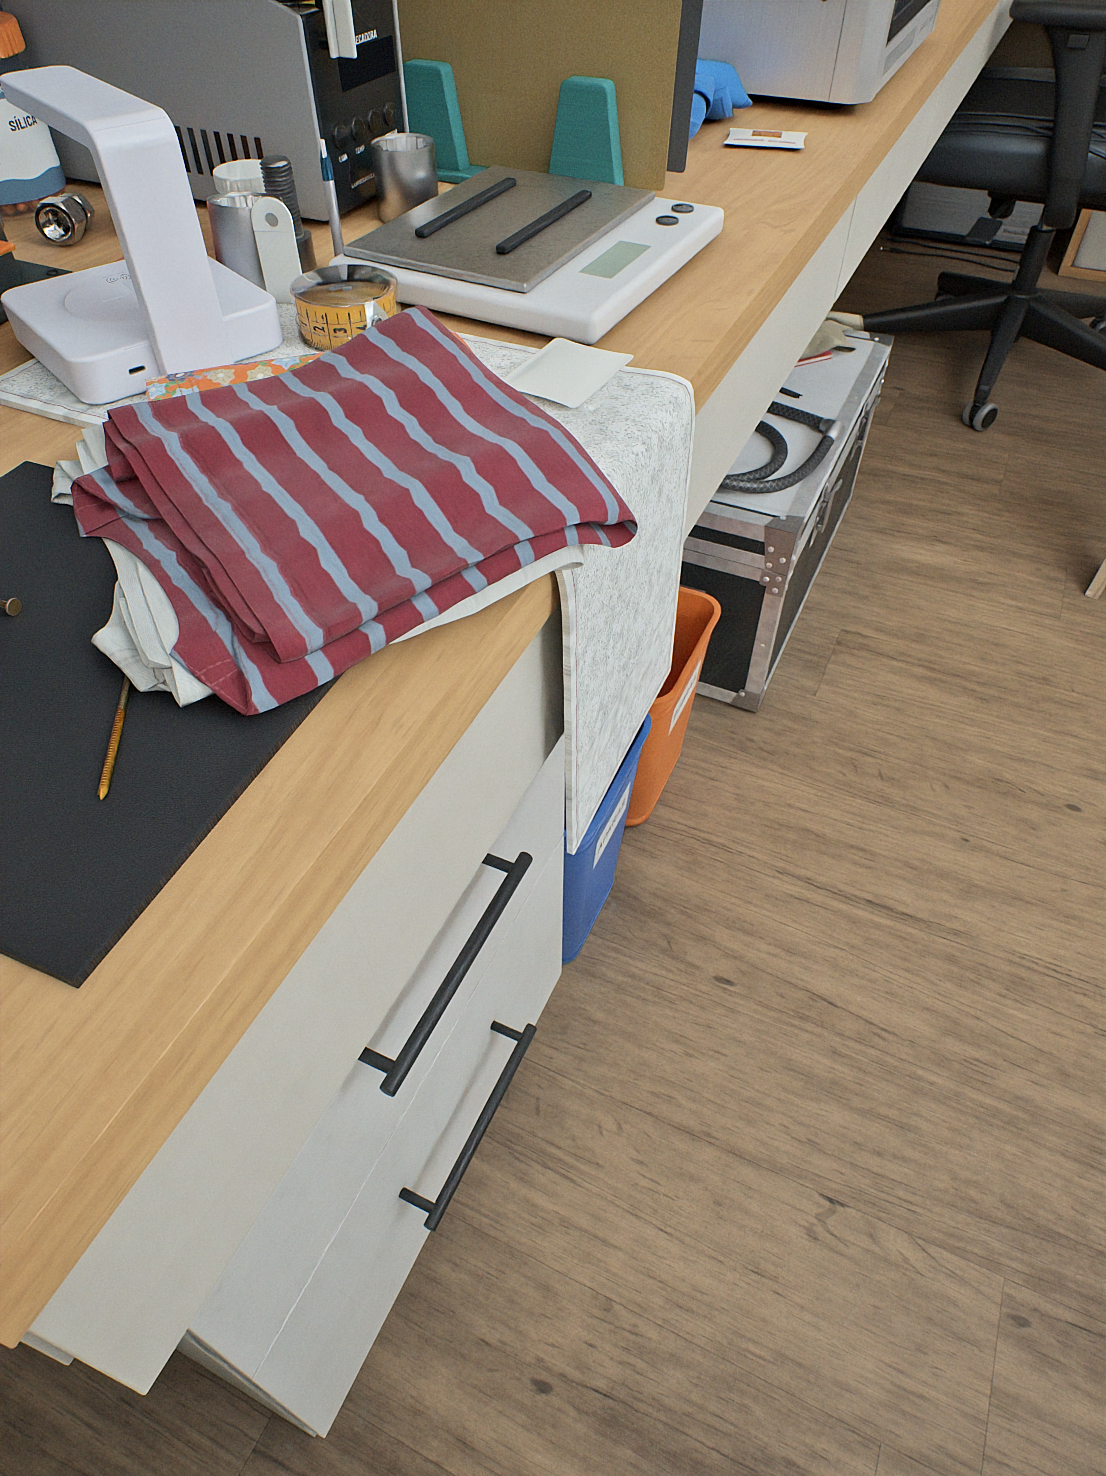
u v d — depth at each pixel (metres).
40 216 0.653
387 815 0.335
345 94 0.653
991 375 1.959
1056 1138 0.995
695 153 0.812
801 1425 0.826
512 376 0.505
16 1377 0.854
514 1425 0.827
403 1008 0.631
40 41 0.685
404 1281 0.906
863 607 1.611
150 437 0.411
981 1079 1.039
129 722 0.334
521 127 0.733
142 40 0.650
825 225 0.739
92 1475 0.805
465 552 0.362
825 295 0.881
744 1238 0.930
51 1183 0.230
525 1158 0.984
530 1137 0.999
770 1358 0.860
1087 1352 0.862
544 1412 0.833
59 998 0.264
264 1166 0.349
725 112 0.856
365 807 0.317
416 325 0.457
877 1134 0.999
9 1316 0.227
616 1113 1.016
